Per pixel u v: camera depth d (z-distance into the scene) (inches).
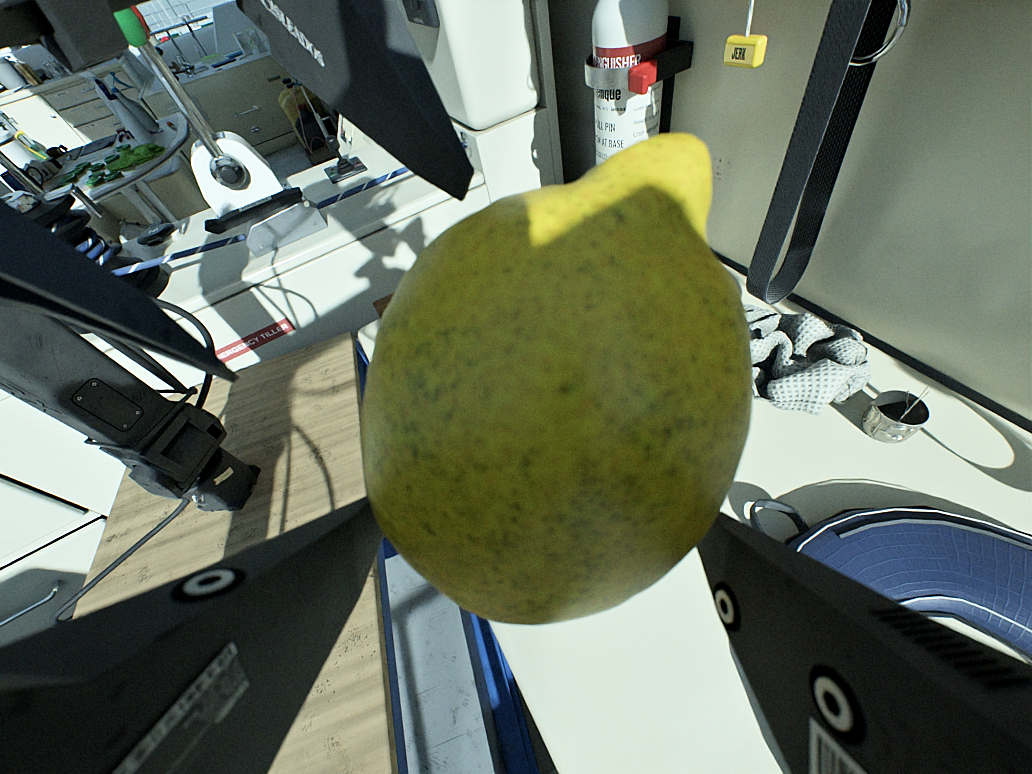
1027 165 11.23
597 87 18.26
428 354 2.22
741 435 2.36
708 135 19.20
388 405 2.42
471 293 2.16
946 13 11.16
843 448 14.62
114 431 13.74
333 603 2.99
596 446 1.99
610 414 1.97
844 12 10.69
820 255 17.39
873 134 13.82
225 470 18.22
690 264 2.21
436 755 30.01
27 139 201.07
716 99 18.00
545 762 36.12
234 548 17.91
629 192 2.23
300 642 2.68
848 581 2.34
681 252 2.23
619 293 2.03
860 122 13.97
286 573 2.52
